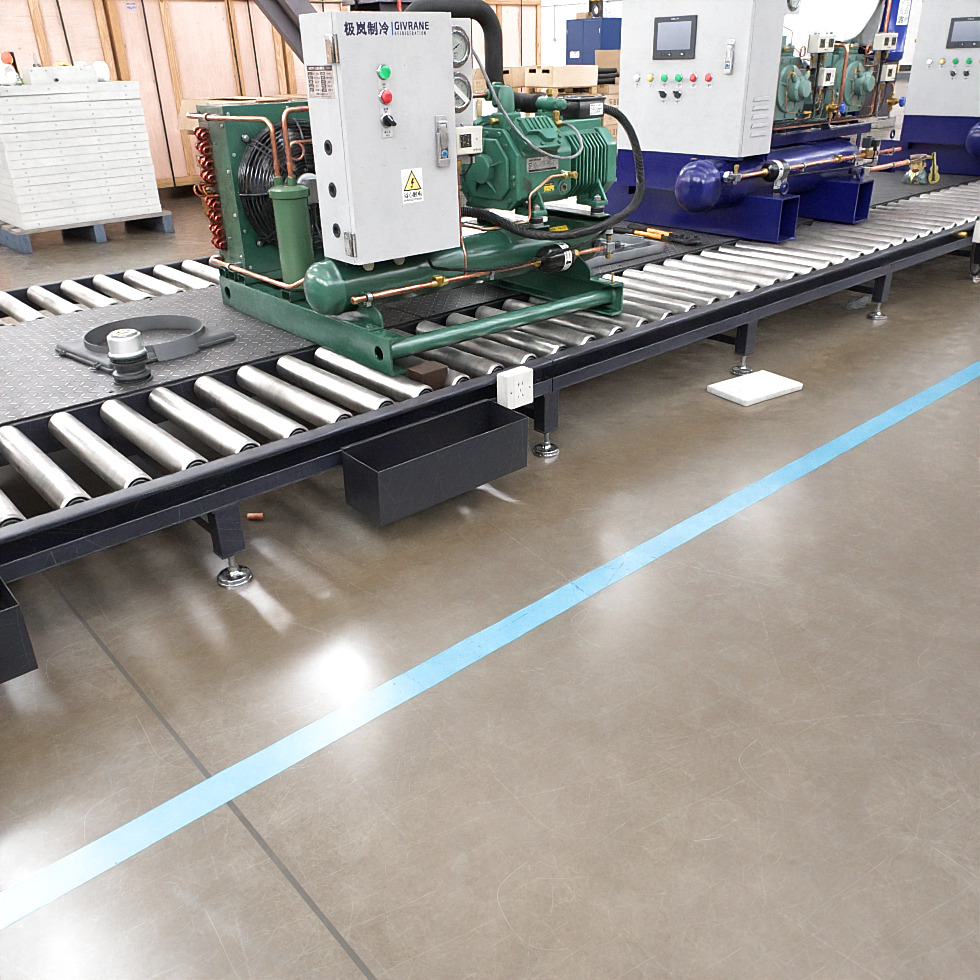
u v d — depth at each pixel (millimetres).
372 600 1702
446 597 1705
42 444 1930
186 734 1377
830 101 3518
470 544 1887
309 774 1293
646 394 2679
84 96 4890
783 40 3396
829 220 3749
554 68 6924
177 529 1980
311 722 1394
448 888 1110
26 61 5771
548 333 2414
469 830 1193
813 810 1209
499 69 2341
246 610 1682
